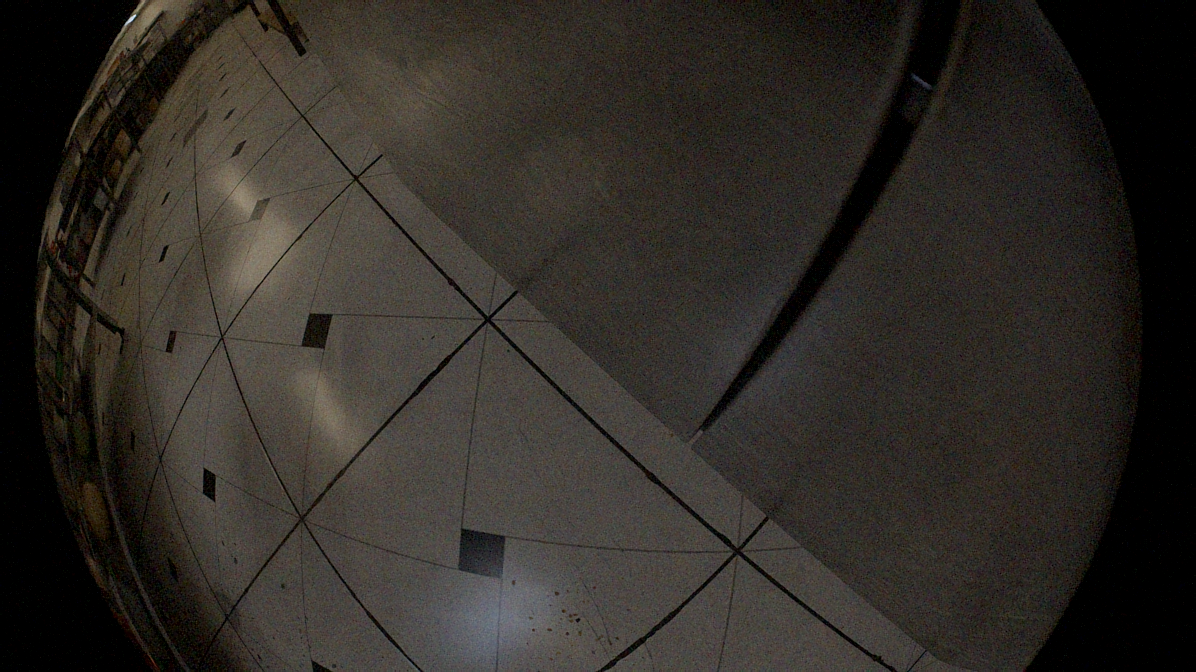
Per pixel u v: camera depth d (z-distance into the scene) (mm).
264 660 445
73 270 1251
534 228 239
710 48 64
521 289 443
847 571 282
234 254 780
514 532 528
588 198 156
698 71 71
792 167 73
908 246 62
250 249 772
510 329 624
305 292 700
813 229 81
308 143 866
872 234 68
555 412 577
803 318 109
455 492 553
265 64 1215
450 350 624
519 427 575
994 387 58
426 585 510
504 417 582
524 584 502
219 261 785
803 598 447
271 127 950
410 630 484
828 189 69
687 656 441
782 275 102
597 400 576
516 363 606
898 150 355
